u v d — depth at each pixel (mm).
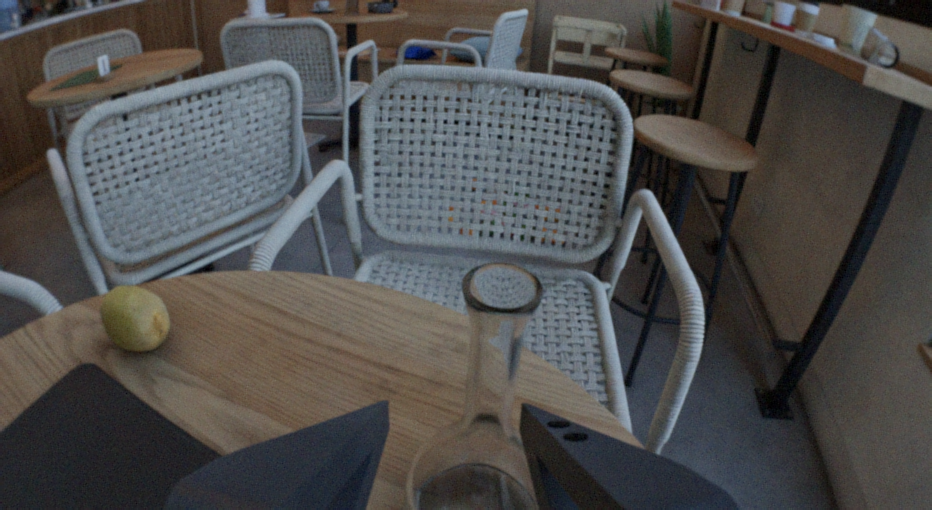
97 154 667
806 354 1085
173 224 862
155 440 235
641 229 2055
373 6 2218
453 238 933
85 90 991
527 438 129
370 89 826
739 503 961
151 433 239
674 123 1182
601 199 874
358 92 1997
